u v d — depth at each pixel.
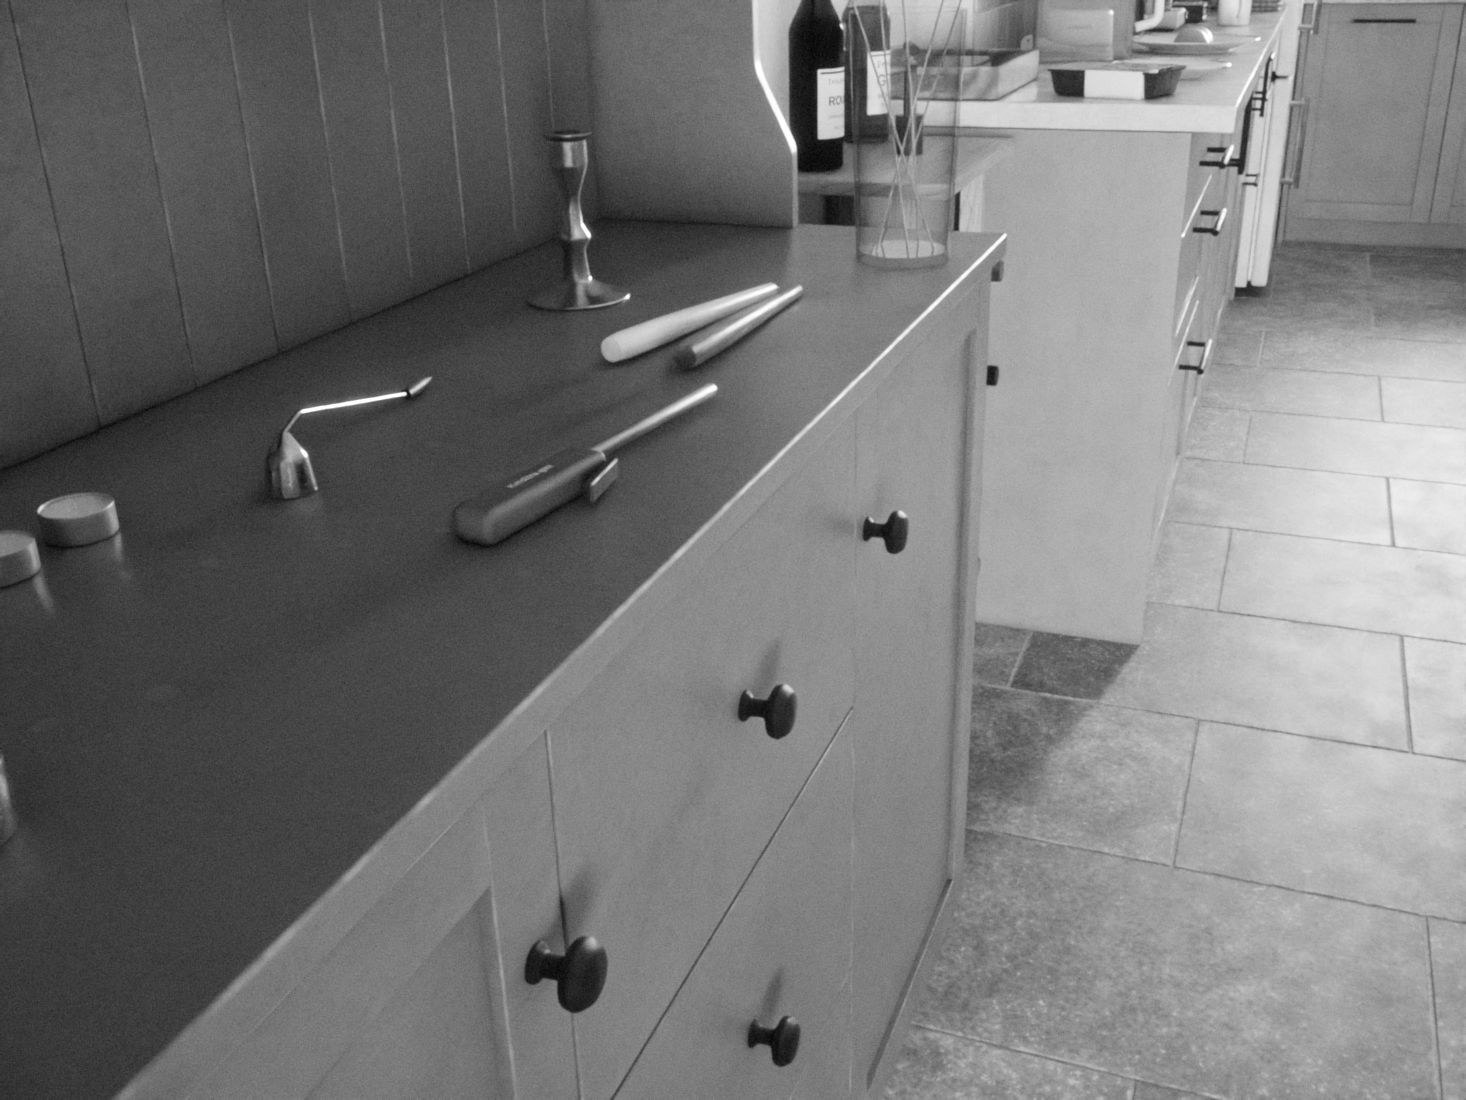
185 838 0.500
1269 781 2.069
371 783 0.529
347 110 1.125
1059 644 2.480
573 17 1.445
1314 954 1.723
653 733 0.746
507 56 1.337
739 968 0.936
